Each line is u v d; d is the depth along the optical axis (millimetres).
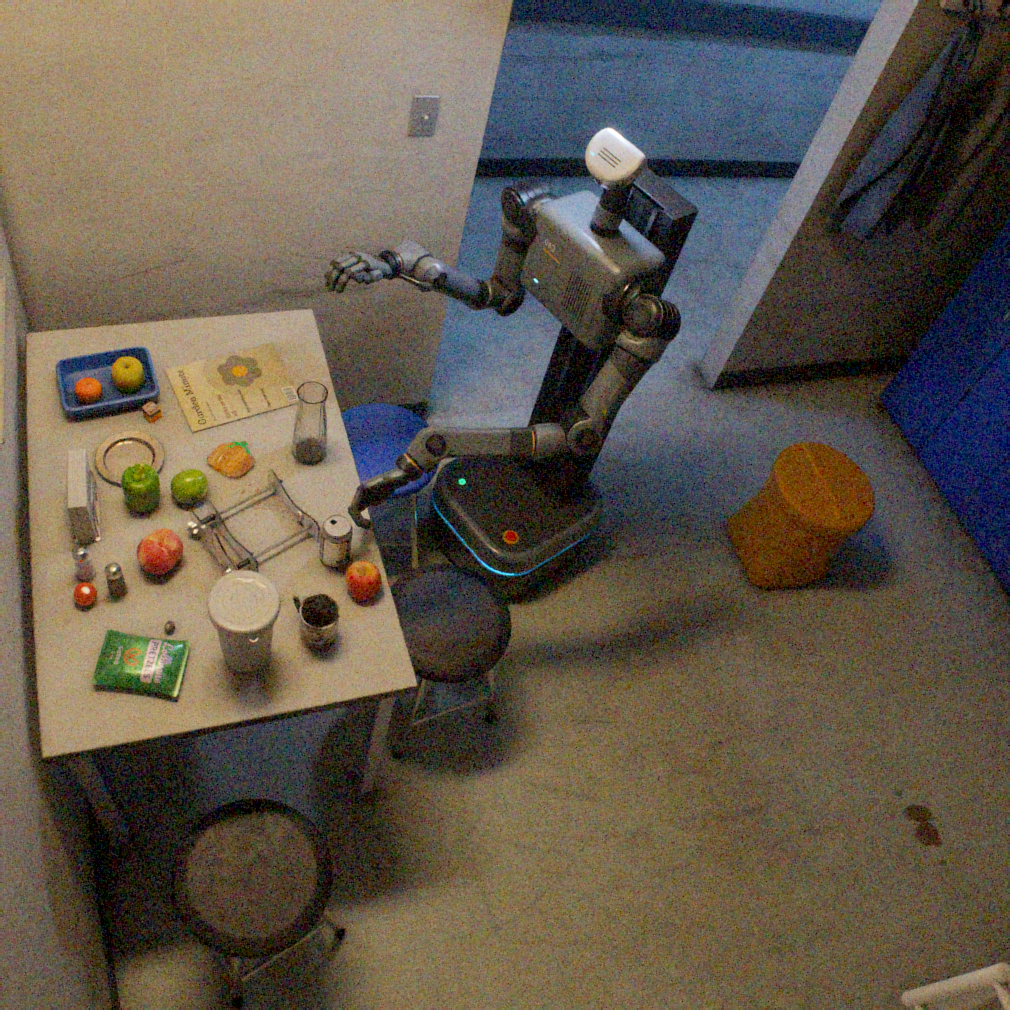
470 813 2427
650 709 2728
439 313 2809
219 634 1667
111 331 2198
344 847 2302
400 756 2467
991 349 3167
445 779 2469
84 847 1971
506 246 2197
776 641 2972
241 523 1955
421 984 2141
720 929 2369
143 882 2142
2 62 1768
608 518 3132
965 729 2916
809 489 2857
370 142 2235
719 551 3148
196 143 2080
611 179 1792
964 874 2600
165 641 1727
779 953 2358
